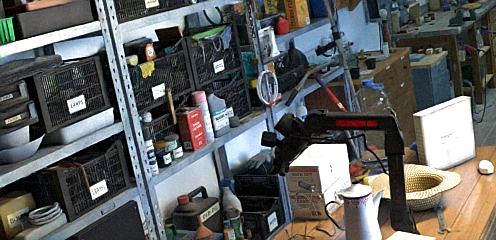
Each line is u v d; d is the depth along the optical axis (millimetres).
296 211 2518
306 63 4102
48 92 2203
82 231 2293
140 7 2630
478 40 6249
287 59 3838
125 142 2610
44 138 2285
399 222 2022
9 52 2026
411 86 5160
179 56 2991
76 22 2294
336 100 3735
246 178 3671
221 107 3029
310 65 4212
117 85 2437
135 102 2639
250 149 3949
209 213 3238
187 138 2840
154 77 2750
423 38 5738
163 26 3298
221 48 3172
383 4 5522
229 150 3759
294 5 3714
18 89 2098
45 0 2161
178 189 3352
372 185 2475
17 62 2296
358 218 2160
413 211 2370
